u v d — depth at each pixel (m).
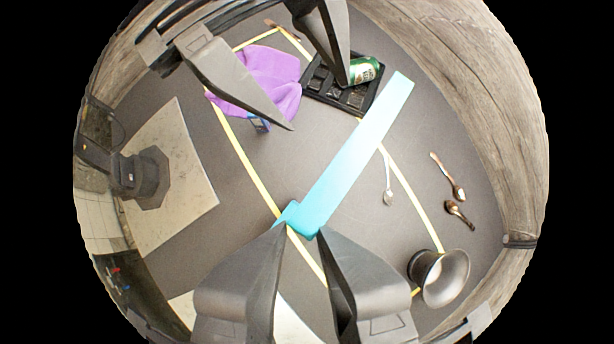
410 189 0.471
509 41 0.129
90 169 0.708
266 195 0.464
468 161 0.489
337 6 0.096
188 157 0.467
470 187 0.474
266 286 0.082
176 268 0.421
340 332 0.066
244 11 0.097
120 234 1.094
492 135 0.399
